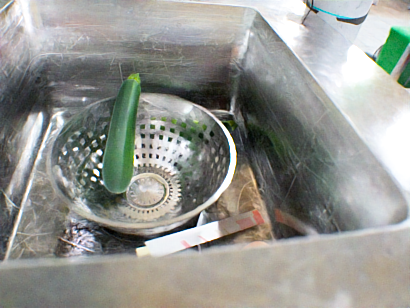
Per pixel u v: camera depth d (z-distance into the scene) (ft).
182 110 1.588
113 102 1.522
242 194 1.587
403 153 0.772
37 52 1.564
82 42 1.599
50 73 1.694
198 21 1.621
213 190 1.322
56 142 1.246
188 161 1.615
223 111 2.123
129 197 1.481
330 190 0.967
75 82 1.775
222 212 1.486
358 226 0.829
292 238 1.240
